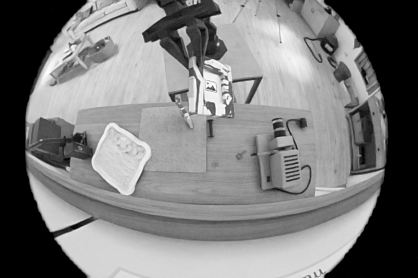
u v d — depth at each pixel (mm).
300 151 624
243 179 610
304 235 131
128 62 1690
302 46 1711
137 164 625
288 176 459
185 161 628
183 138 647
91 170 631
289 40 1730
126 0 1566
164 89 1570
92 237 103
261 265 94
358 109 1169
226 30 795
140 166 609
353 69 1265
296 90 1538
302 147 628
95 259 68
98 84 1647
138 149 638
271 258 102
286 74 1585
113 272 62
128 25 1923
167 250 123
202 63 255
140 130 660
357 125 1196
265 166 582
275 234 150
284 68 1604
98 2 1505
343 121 1445
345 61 1418
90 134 671
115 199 151
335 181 1296
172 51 241
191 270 93
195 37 215
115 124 656
